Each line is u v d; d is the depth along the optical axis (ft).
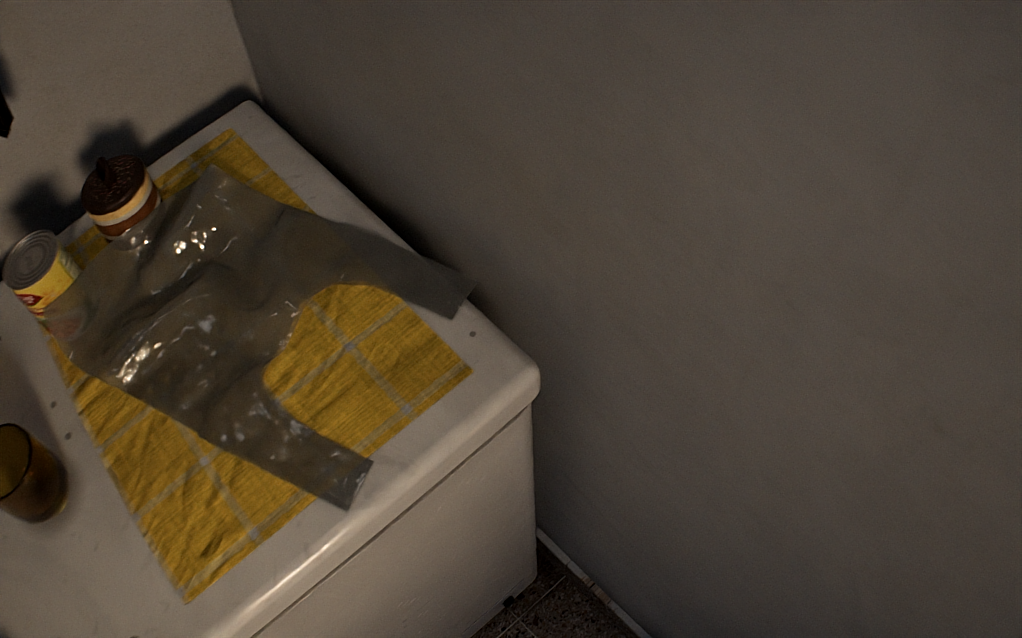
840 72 0.952
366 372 2.208
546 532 4.380
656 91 1.307
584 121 1.547
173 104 3.051
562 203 1.842
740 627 2.741
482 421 2.134
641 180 1.522
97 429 2.132
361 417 2.129
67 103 2.622
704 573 2.680
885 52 0.866
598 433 2.643
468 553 2.960
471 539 2.856
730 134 1.226
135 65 2.769
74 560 1.896
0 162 2.522
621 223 1.688
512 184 1.987
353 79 2.385
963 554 1.334
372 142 2.614
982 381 1.056
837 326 1.298
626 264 1.783
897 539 1.517
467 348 2.241
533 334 2.545
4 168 2.554
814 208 1.170
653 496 2.601
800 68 1.009
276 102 3.274
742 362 1.636
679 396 1.982
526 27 1.484
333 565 2.012
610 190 1.638
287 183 2.654
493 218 2.217
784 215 1.242
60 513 1.979
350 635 2.589
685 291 1.650
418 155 2.361
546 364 2.625
